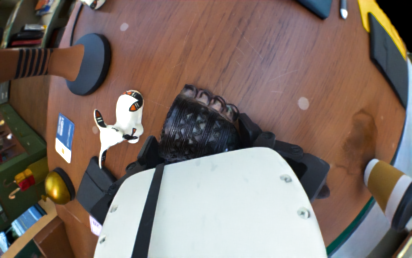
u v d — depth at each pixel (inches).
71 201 12.16
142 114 7.08
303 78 4.60
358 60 2.85
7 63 2.06
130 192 3.17
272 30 4.09
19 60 2.59
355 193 5.51
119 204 2.98
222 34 4.77
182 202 2.44
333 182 5.83
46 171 54.27
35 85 51.28
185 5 4.39
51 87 7.72
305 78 4.57
